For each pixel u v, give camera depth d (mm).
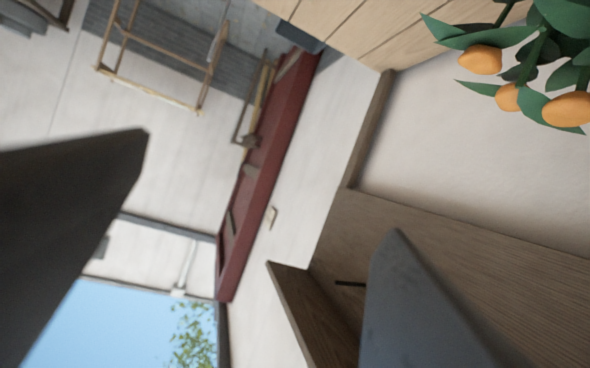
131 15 2858
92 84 2861
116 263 3373
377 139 821
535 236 370
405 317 55
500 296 350
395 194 664
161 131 3111
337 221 803
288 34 1598
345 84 1214
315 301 667
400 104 768
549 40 218
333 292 703
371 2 568
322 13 662
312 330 529
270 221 1574
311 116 1546
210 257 3687
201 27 2995
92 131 2926
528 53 240
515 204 407
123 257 3384
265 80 3220
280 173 1784
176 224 3314
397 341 55
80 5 2727
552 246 350
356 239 685
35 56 2691
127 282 3443
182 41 3025
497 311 348
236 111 3304
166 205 3249
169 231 3327
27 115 2746
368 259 616
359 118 977
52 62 2736
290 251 1180
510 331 328
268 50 2947
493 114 488
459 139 540
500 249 368
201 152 3266
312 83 1767
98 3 2765
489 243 384
